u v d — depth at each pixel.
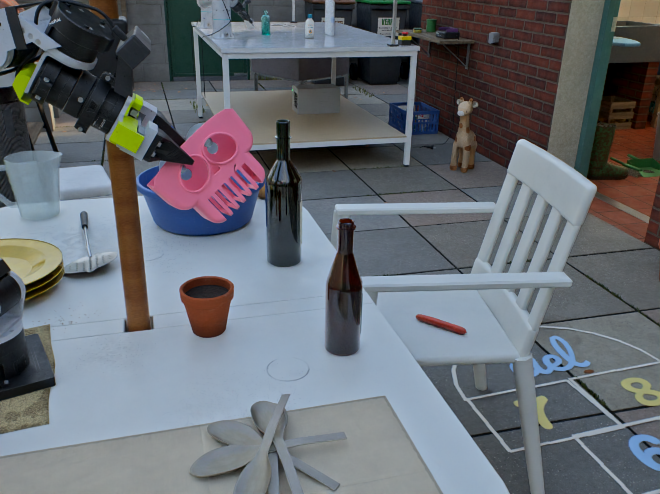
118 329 1.119
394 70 7.778
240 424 0.874
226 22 4.432
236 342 1.088
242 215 1.522
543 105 4.175
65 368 1.010
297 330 1.128
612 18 3.897
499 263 1.852
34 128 4.462
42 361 0.997
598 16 3.912
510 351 1.634
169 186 0.829
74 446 0.848
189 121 5.800
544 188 1.671
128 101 0.793
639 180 4.453
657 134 4.891
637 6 6.019
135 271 1.081
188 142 0.830
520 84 4.405
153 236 1.500
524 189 1.784
